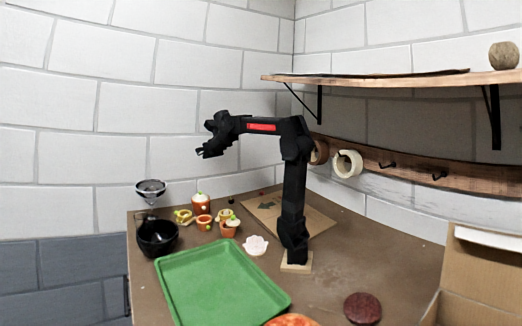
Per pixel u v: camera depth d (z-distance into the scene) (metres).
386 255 0.467
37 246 0.279
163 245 0.369
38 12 0.496
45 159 0.401
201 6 0.963
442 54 0.684
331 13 1.113
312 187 0.920
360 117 0.850
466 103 0.588
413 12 0.799
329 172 0.880
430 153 0.617
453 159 0.561
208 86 0.900
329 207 0.764
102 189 0.495
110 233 0.450
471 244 0.276
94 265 0.365
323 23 1.138
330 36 1.081
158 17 0.818
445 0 0.719
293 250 0.427
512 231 0.370
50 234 0.321
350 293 0.337
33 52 0.462
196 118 0.827
